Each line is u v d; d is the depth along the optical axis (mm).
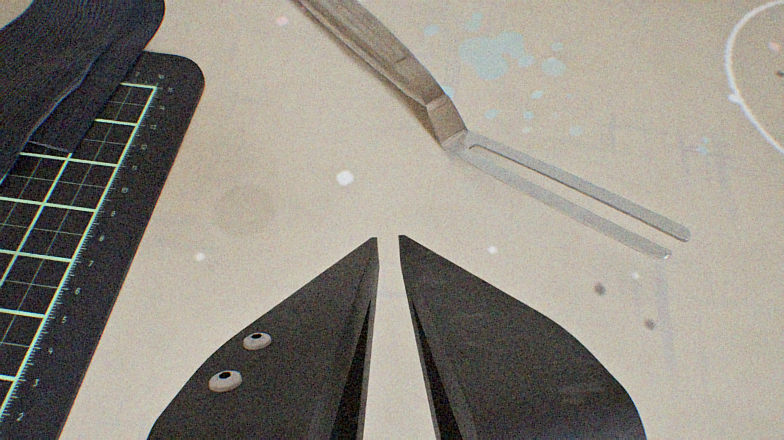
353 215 238
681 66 290
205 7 304
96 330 207
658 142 263
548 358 70
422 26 301
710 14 312
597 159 257
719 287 225
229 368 73
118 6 279
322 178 248
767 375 207
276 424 61
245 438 60
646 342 213
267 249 229
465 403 64
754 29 307
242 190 243
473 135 256
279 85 276
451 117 257
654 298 222
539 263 229
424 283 99
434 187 247
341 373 81
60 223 230
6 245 224
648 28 305
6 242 225
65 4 280
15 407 192
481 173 251
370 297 117
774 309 221
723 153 261
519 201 244
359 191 245
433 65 286
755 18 311
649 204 245
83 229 229
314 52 288
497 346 74
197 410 64
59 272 218
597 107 274
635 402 201
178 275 222
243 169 249
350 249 230
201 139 257
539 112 271
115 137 253
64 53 267
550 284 224
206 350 207
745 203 247
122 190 239
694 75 287
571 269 228
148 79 272
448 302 90
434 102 253
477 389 65
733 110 275
